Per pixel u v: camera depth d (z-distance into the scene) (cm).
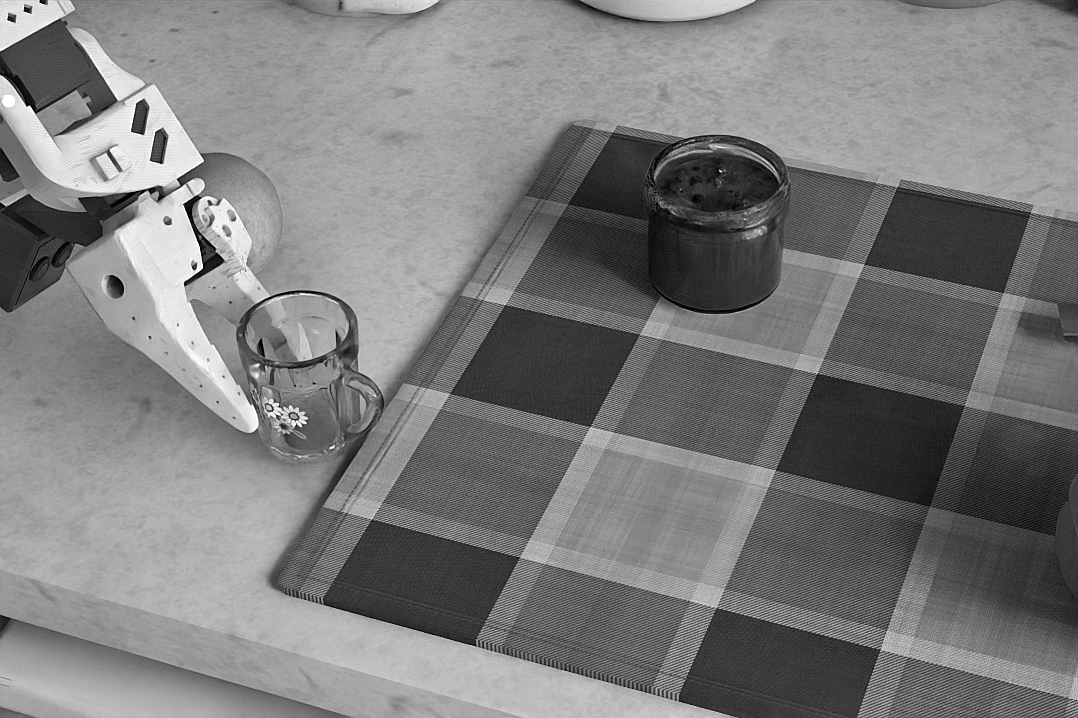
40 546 85.6
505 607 81.7
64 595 84.1
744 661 79.2
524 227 100.4
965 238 98.7
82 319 96.7
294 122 108.5
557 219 100.8
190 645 83.0
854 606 81.2
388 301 97.0
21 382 93.5
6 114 82.4
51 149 83.0
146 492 87.8
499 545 84.3
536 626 80.9
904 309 94.8
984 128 106.2
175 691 86.0
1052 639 79.6
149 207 83.4
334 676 80.8
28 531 86.3
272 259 99.7
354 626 81.7
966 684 78.0
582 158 104.6
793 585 82.1
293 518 86.4
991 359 92.0
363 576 83.2
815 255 98.0
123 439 90.4
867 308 95.0
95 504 87.4
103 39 115.3
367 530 85.2
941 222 99.7
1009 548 83.3
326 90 110.7
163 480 88.3
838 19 114.6
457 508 86.0
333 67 112.4
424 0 115.5
